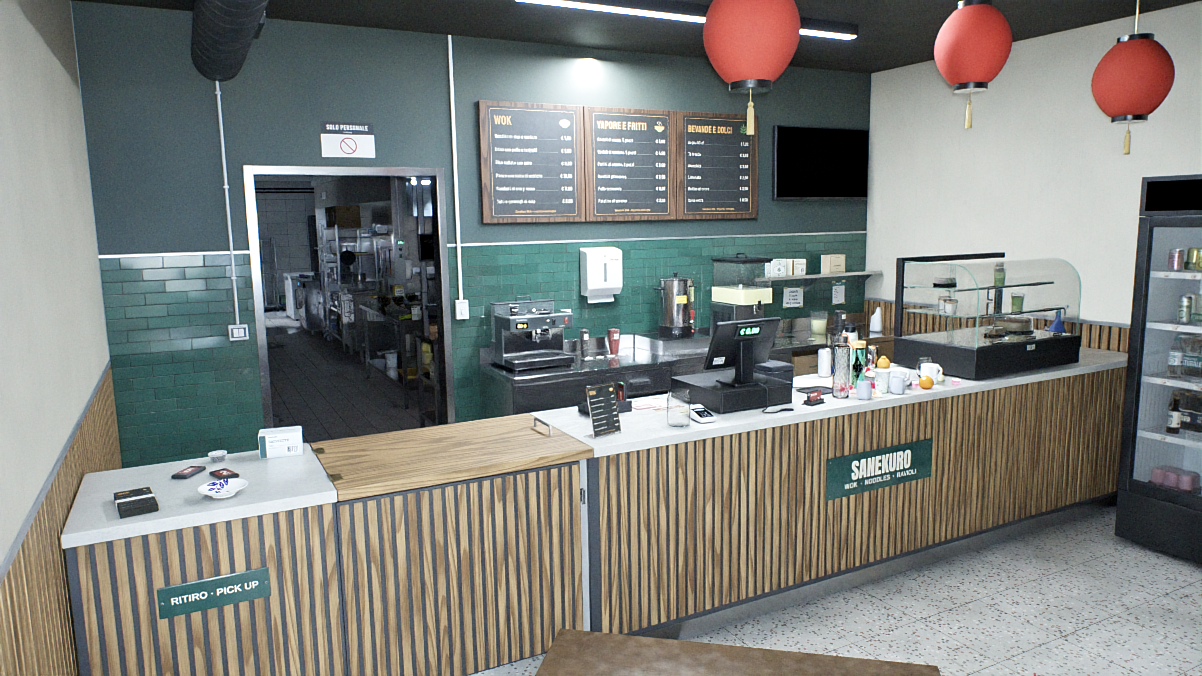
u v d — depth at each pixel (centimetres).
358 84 465.5
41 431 222.7
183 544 247.5
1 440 176.7
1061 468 454.9
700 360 527.2
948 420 405.0
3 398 182.2
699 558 341.4
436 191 495.4
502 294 522.2
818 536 373.5
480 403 524.2
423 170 488.2
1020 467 437.0
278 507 254.5
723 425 334.8
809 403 365.8
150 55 416.2
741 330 359.9
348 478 274.2
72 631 237.7
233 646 257.3
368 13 433.1
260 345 457.2
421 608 288.6
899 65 613.8
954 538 419.6
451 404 514.6
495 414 499.9
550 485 307.8
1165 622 354.3
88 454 307.0
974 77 312.0
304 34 449.0
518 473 300.8
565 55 522.7
